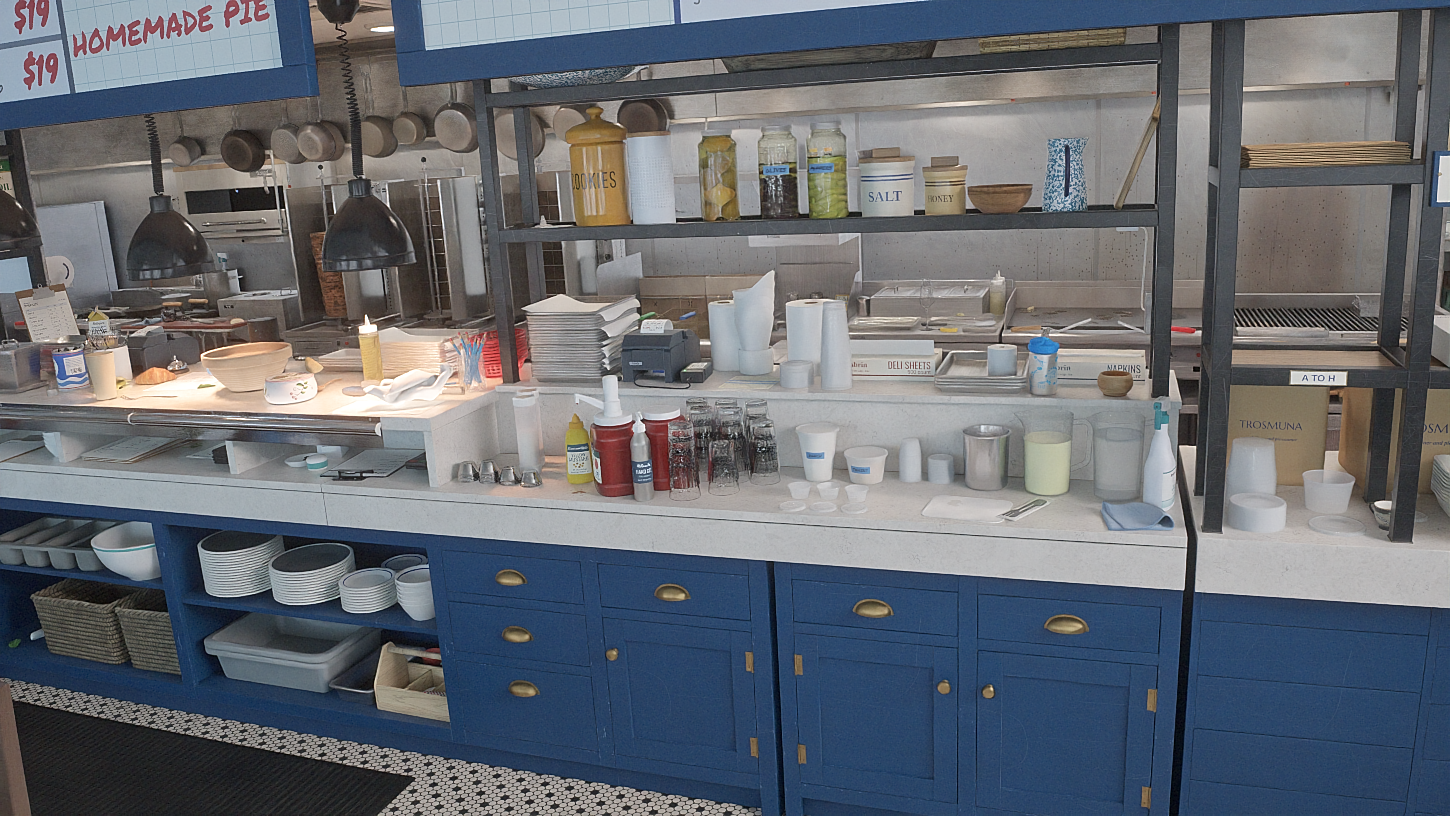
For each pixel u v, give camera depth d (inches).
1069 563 98.32
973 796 108.73
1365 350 96.13
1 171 162.06
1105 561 97.18
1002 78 167.99
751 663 113.34
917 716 109.00
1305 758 97.09
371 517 123.91
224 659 143.70
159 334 155.03
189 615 143.01
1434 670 91.55
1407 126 90.78
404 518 122.34
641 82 117.06
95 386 137.81
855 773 112.60
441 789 126.79
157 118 224.46
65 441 141.13
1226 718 98.68
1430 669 91.63
